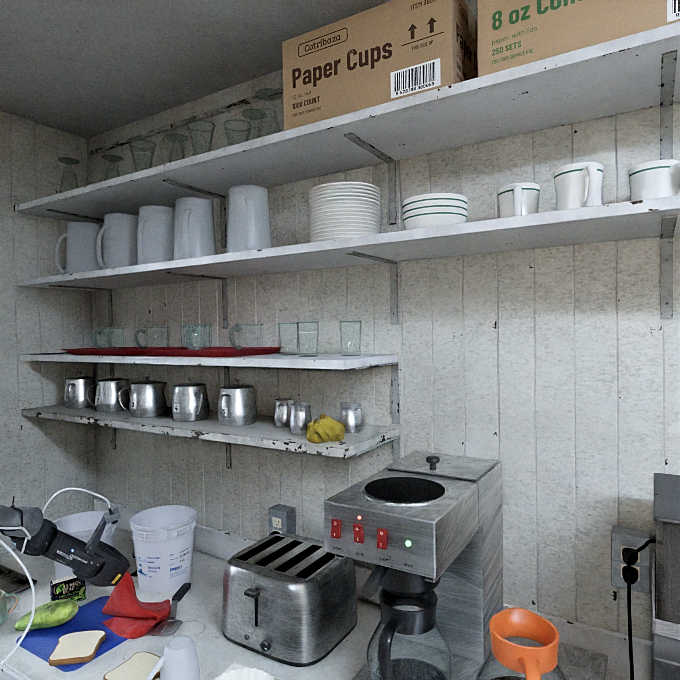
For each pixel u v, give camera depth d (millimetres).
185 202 1775
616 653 1121
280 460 1621
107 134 2026
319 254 1229
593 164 943
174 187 1591
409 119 1109
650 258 1081
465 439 1304
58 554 1257
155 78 1616
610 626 1142
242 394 1462
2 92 1690
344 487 1497
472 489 992
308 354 1463
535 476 1218
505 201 1092
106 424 1609
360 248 1150
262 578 1213
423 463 1160
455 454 1318
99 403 1765
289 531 1563
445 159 1308
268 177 1506
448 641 1095
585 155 1139
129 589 1361
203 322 1779
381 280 1414
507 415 1246
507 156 1227
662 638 762
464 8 1081
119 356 1566
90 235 2105
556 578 1198
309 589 1173
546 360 1195
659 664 717
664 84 958
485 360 1270
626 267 1104
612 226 949
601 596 1150
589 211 878
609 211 862
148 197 1702
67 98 1741
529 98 1018
